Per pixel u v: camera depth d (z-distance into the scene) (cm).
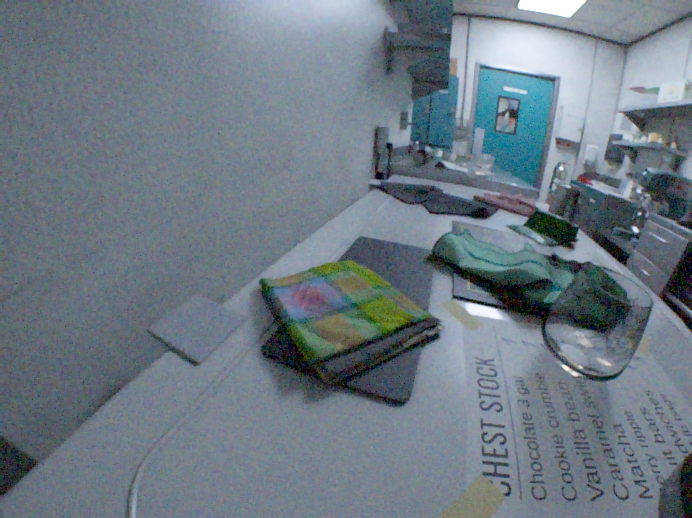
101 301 19.7
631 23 119.0
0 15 6.0
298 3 34.4
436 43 86.5
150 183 22.9
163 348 28.2
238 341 21.5
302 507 10.4
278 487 11.3
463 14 217.9
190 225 29.7
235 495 10.5
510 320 24.6
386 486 11.6
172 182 25.6
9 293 11.4
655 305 25.5
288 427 14.9
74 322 17.0
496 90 252.1
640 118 150.4
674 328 20.6
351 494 11.2
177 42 19.6
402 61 92.1
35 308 13.5
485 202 73.0
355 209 56.8
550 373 17.8
